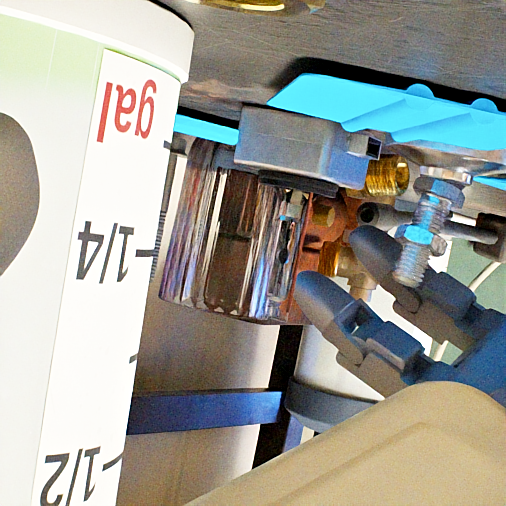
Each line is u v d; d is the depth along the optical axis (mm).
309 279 604
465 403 54
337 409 1150
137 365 1244
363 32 249
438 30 229
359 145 447
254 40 291
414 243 424
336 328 592
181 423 1200
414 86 300
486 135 351
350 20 238
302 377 1264
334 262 818
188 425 1211
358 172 465
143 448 1279
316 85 315
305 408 1169
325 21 245
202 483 1392
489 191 718
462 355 602
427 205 426
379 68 297
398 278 423
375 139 453
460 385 55
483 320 618
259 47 302
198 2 210
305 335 1366
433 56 261
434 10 210
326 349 2896
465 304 621
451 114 315
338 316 594
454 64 266
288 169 446
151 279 792
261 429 1388
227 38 297
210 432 1387
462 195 428
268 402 1339
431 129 347
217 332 1361
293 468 51
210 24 279
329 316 595
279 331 1386
